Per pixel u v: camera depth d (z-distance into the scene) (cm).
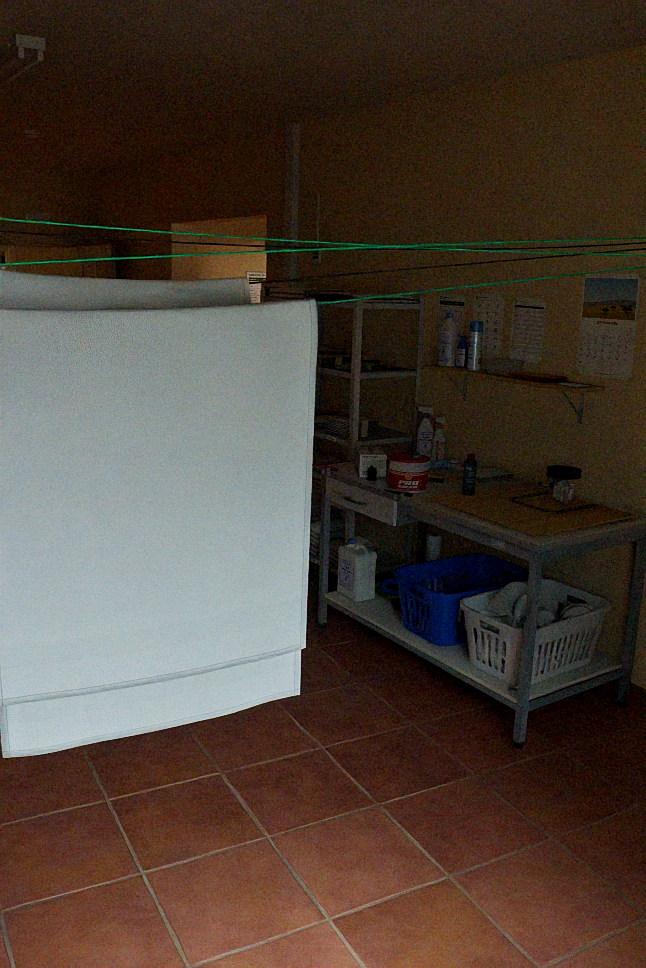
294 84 433.1
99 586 140.9
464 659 369.8
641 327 352.9
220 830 281.2
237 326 141.6
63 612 139.5
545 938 236.4
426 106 445.2
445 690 384.5
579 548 330.3
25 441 130.9
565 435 393.0
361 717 358.6
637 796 305.7
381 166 481.3
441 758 328.7
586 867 267.0
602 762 327.9
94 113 522.8
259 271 977.5
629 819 292.0
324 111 502.0
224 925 238.6
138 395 136.8
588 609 362.7
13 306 138.5
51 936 231.4
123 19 325.6
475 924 241.6
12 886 250.3
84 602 140.5
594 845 277.8
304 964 225.4
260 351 143.6
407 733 346.7
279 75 414.3
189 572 147.3
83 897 247.3
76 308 143.9
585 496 387.1
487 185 415.9
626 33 321.8
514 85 394.1
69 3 306.0
